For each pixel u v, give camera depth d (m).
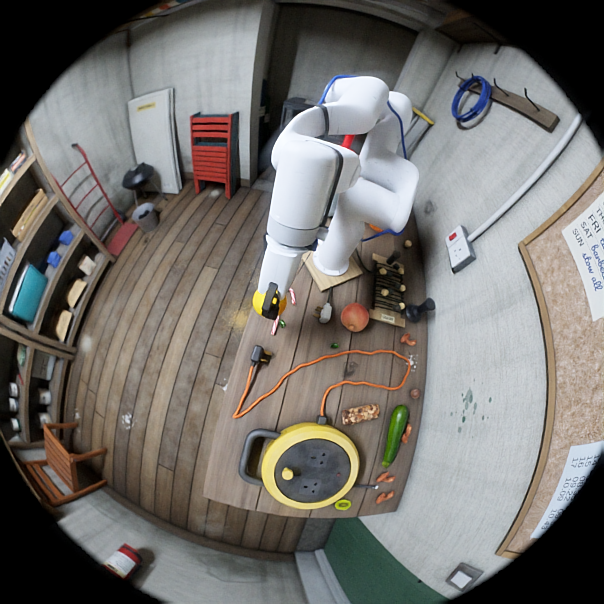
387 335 0.599
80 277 1.071
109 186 1.185
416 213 0.897
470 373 0.393
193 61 0.603
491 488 0.158
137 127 1.008
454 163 0.576
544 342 0.197
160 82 0.705
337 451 0.379
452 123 0.542
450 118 0.549
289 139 0.229
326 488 0.335
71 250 0.778
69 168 0.578
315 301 0.600
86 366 0.947
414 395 0.510
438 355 0.547
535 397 0.179
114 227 1.479
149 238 1.508
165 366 1.154
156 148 1.266
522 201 0.269
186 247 1.541
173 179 1.604
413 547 0.195
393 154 0.351
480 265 0.442
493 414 0.271
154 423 0.973
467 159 0.488
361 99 0.216
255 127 1.390
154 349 1.178
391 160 0.350
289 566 0.523
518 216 0.291
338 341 0.564
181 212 1.684
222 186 1.912
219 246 1.600
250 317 0.546
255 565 0.477
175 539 0.467
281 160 0.190
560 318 0.161
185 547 0.432
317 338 0.557
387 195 0.368
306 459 0.362
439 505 0.251
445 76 0.466
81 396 0.829
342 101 0.219
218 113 1.150
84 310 1.105
